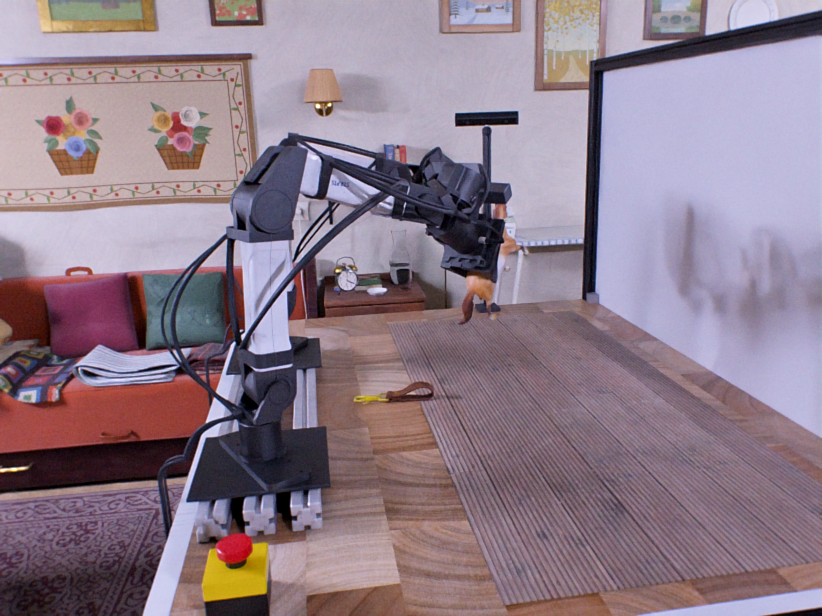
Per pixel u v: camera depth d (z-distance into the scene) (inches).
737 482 40.39
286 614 30.84
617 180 72.84
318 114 122.65
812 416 46.28
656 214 65.16
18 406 102.00
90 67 115.76
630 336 67.62
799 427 47.22
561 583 32.18
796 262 46.72
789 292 47.63
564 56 125.52
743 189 51.84
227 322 124.08
